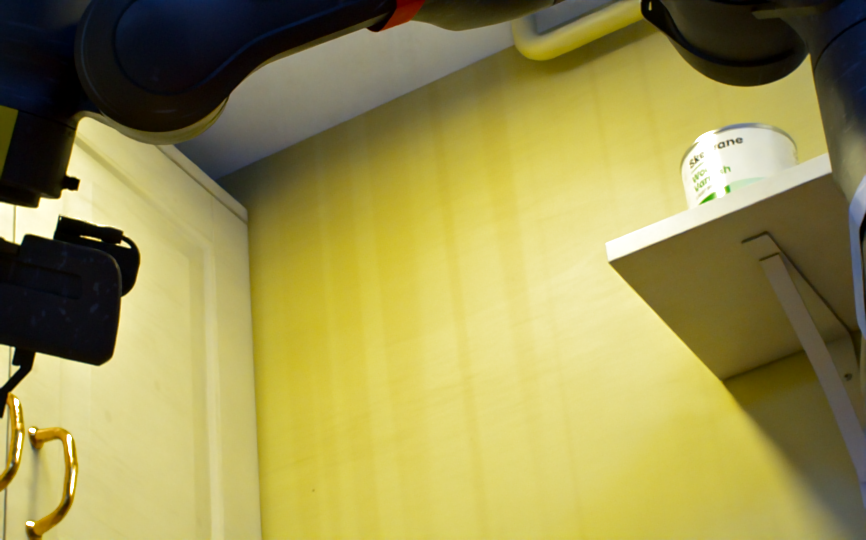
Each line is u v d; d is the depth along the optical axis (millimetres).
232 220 2507
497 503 2171
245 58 1373
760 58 1502
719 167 2001
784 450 2034
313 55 2455
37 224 2138
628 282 1963
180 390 2263
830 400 1975
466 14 1466
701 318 2017
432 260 2373
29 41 1428
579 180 2322
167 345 2274
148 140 1469
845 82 1357
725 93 2278
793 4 1435
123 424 2142
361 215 2461
